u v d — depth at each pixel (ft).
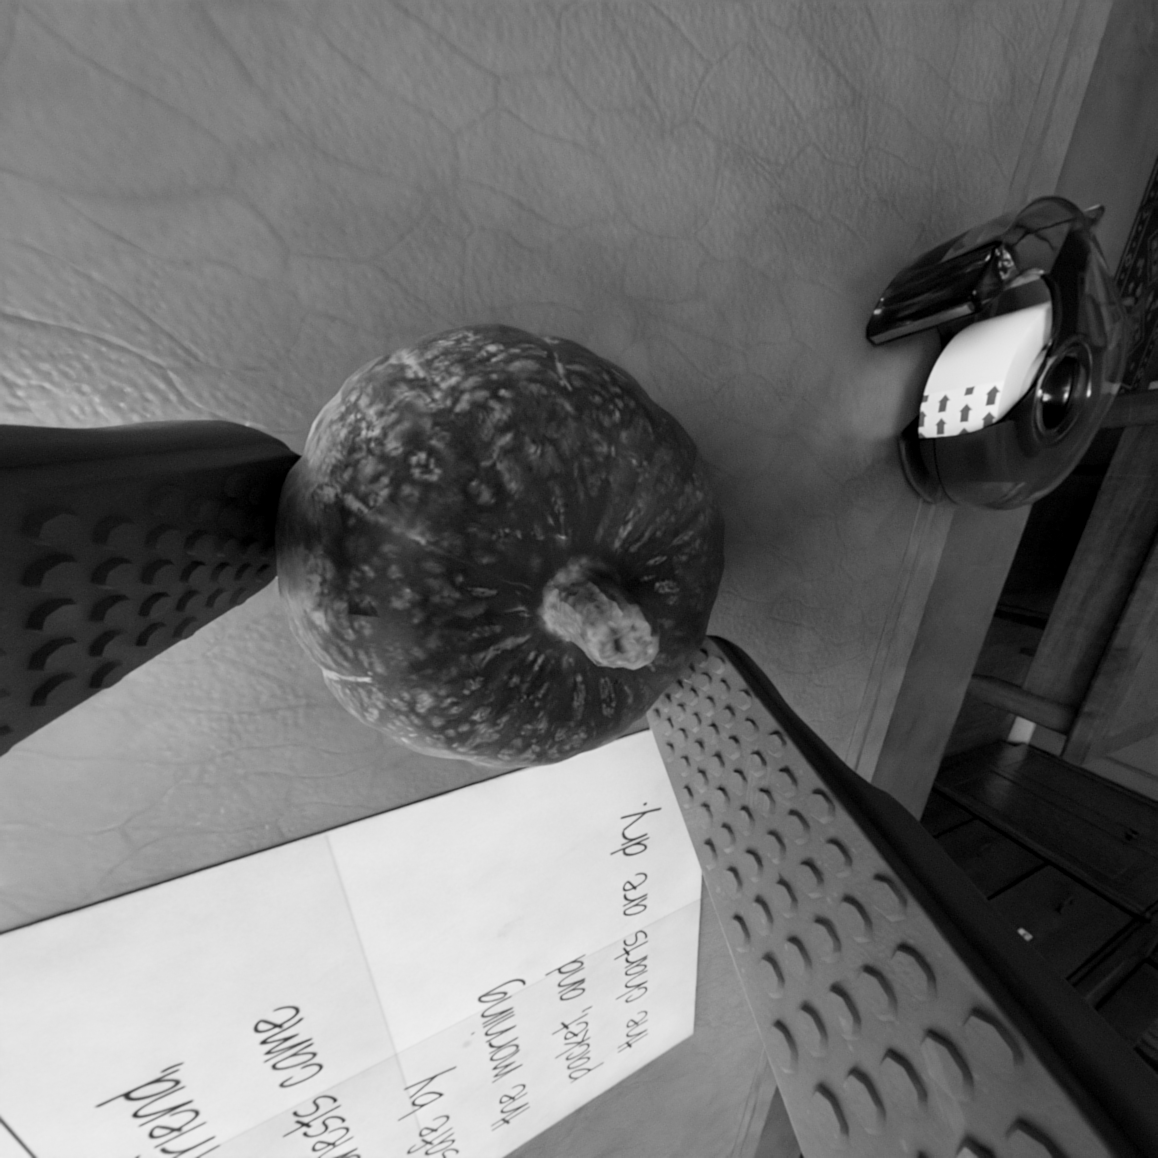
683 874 0.464
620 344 0.281
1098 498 2.393
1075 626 2.482
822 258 0.324
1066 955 3.959
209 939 0.279
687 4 0.243
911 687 0.559
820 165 0.302
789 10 0.265
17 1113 0.261
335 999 0.330
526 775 0.343
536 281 0.251
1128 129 0.424
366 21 0.195
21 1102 0.261
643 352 0.289
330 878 0.301
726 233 0.289
